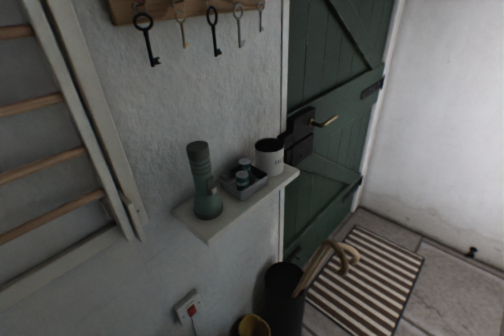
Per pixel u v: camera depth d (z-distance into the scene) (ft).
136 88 1.667
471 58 4.209
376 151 5.989
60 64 1.186
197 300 2.809
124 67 1.573
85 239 1.734
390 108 5.388
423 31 4.490
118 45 1.510
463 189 5.077
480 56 4.126
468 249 5.481
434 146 5.115
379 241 5.958
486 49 4.047
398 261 5.501
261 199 2.268
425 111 4.972
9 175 1.213
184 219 2.111
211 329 3.429
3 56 1.186
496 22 3.855
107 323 2.138
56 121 1.416
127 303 2.222
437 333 4.357
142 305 2.360
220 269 3.098
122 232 1.767
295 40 2.786
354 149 5.384
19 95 1.270
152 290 2.388
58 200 1.556
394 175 5.930
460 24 4.132
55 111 1.397
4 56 1.188
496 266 5.242
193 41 1.846
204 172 1.903
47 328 1.777
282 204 3.699
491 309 4.623
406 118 5.255
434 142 5.086
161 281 2.434
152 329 2.572
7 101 1.246
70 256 1.663
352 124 4.832
